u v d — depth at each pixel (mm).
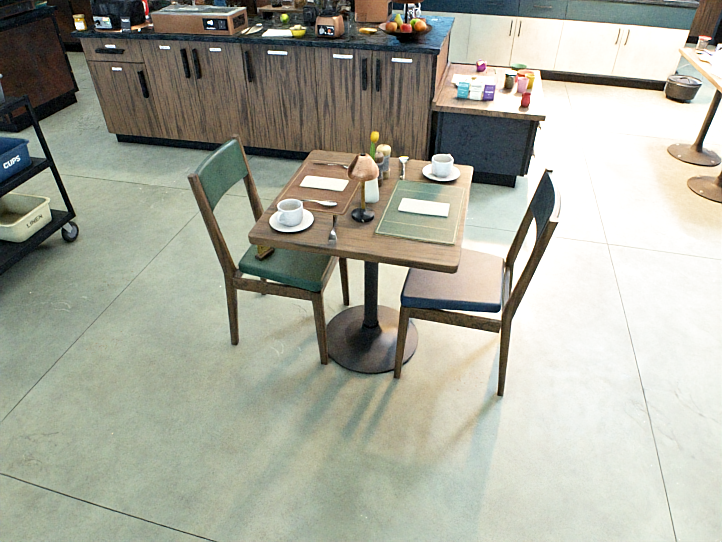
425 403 1987
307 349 2222
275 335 2292
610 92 5046
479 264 1963
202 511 1636
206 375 2103
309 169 1978
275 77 3319
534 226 3016
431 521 1610
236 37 3188
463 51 5314
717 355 2172
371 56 3080
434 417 1934
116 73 3593
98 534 1567
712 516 1598
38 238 2608
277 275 1926
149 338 2275
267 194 3337
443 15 5141
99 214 3150
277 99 3415
